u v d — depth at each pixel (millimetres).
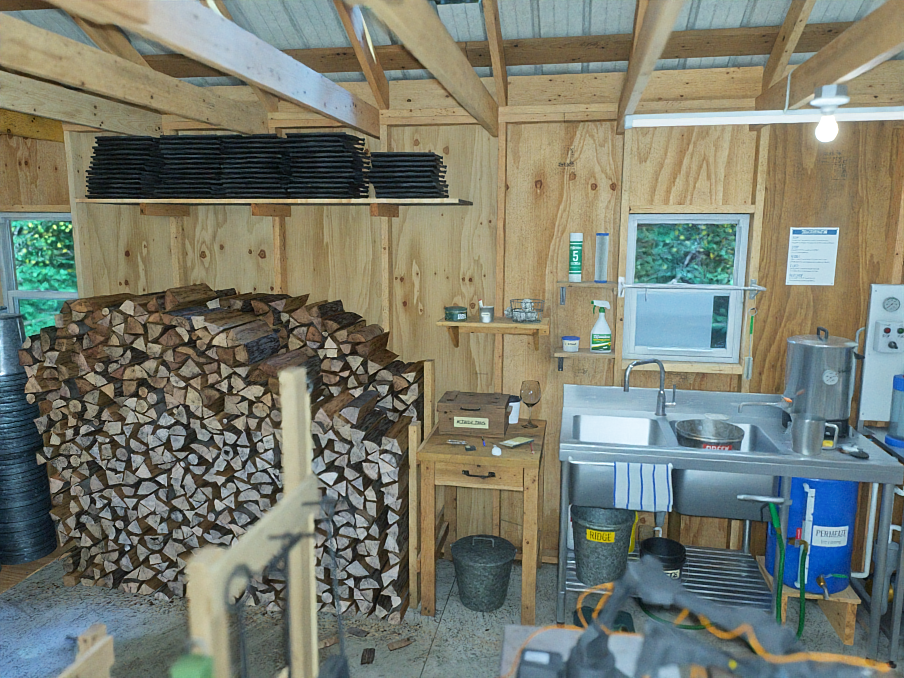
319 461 3097
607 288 3517
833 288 3317
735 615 1382
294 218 3776
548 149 3464
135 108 3512
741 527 3581
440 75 2085
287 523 1544
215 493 3258
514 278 3599
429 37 1852
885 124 3168
